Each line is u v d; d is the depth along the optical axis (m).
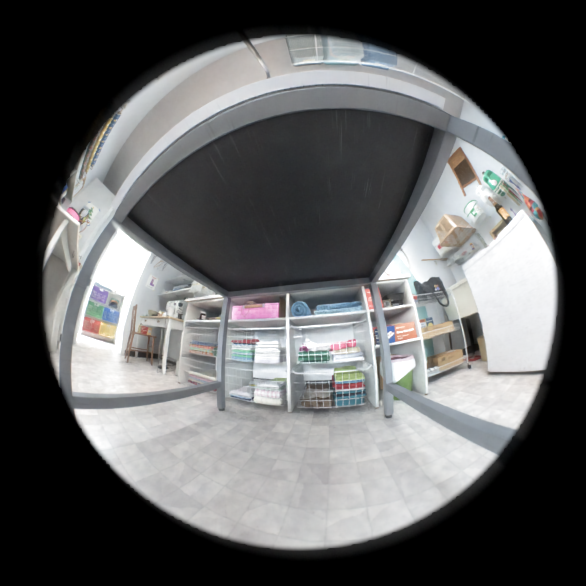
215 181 0.261
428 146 0.140
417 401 0.296
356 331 1.222
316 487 0.160
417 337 0.758
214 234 0.443
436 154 0.135
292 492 0.143
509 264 0.237
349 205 0.364
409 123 0.110
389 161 0.216
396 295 0.933
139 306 1.476
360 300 1.026
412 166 0.208
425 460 0.133
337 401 0.737
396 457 0.207
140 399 0.218
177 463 0.136
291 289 0.879
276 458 0.298
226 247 0.520
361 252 0.587
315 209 0.384
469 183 0.590
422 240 1.605
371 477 0.159
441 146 0.109
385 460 0.213
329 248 0.565
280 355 0.954
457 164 0.606
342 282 0.838
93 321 0.876
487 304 0.436
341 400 0.735
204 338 1.407
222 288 0.889
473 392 0.298
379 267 0.645
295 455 0.320
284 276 0.786
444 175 0.908
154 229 0.341
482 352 0.550
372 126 0.146
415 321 0.798
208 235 0.442
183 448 0.218
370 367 0.806
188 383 0.919
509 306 0.251
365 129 0.157
